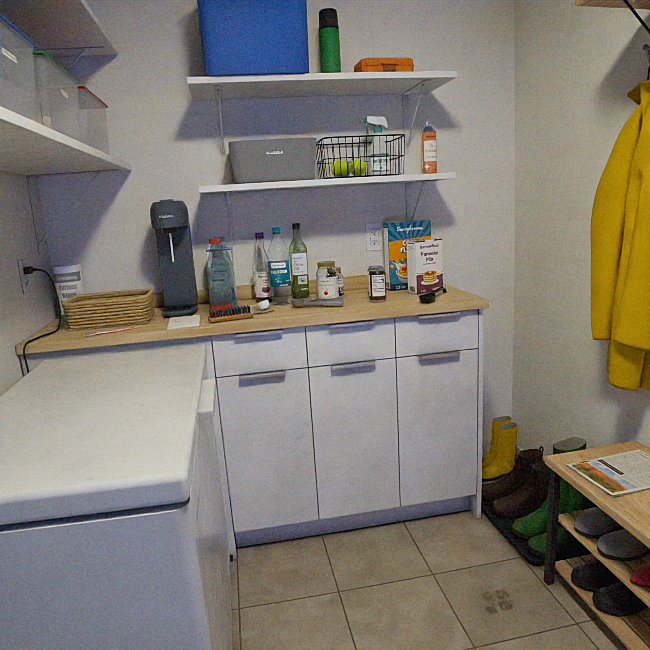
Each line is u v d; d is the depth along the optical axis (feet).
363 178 6.451
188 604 3.082
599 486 4.784
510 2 7.178
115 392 4.329
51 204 6.699
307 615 5.514
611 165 5.183
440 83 6.604
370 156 6.472
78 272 6.627
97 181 6.742
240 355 5.994
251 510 6.411
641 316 4.932
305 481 6.456
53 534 2.848
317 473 6.462
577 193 6.345
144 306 6.121
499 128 7.520
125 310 6.067
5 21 3.203
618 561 4.791
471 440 6.746
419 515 7.110
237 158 6.216
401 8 6.950
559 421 7.196
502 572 5.954
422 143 6.950
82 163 5.410
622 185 5.076
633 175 4.962
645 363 5.238
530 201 7.379
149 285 7.124
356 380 6.301
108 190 6.788
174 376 4.663
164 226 6.169
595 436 6.448
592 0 4.555
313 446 6.454
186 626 3.108
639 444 5.546
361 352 6.239
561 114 6.472
